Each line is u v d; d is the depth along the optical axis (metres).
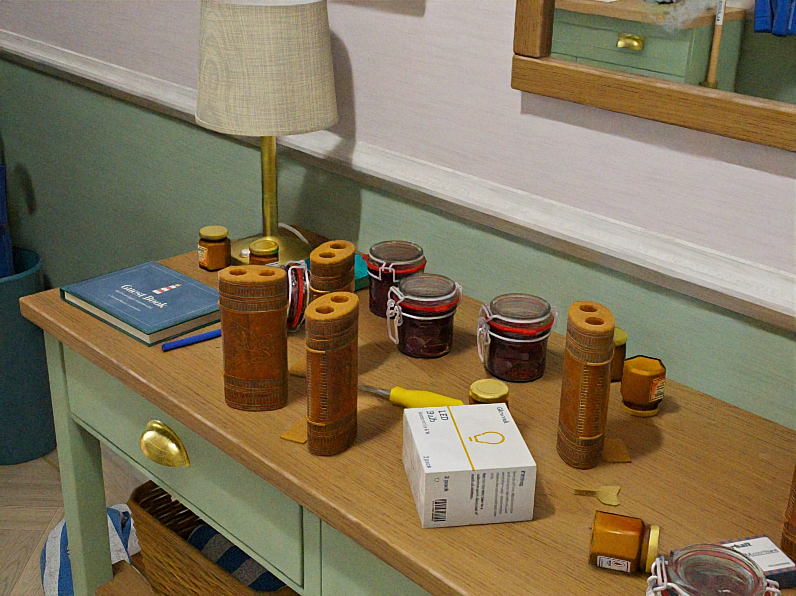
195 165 2.039
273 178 1.633
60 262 2.594
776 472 1.153
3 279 2.419
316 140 1.731
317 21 1.505
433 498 1.031
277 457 1.157
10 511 2.424
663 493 1.111
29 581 2.202
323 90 1.539
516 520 1.057
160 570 1.633
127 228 2.302
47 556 2.157
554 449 1.185
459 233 1.563
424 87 1.538
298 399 1.276
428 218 1.603
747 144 1.194
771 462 1.172
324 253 1.266
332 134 1.710
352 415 1.172
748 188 1.207
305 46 1.495
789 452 1.192
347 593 1.143
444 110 1.521
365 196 1.697
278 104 1.499
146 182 2.192
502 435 1.084
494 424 1.104
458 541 1.027
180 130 2.046
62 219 2.524
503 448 1.061
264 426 1.216
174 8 1.953
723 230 1.244
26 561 2.261
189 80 1.978
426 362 1.373
